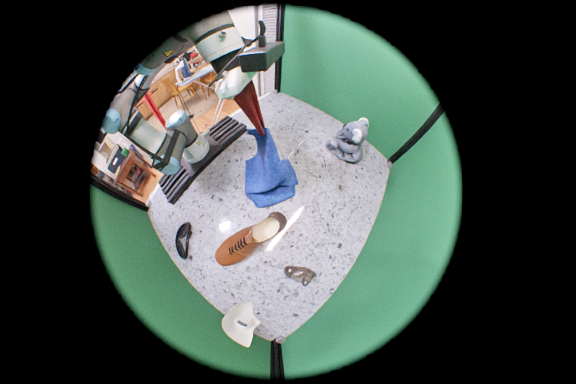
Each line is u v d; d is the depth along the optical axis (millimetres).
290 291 363
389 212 374
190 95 1896
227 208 458
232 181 494
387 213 385
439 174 147
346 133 455
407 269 148
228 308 327
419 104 194
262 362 130
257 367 101
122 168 702
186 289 296
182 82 676
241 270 386
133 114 124
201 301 298
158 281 212
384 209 422
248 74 145
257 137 326
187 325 149
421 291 66
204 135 462
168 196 425
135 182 1104
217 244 412
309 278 322
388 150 524
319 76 477
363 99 427
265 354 178
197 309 245
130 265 145
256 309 333
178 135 300
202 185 486
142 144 194
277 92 715
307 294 358
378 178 522
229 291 354
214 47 74
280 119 620
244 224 441
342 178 512
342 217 456
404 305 82
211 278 366
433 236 115
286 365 117
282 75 597
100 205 114
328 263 398
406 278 133
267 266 395
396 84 226
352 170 528
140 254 220
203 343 119
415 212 225
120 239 162
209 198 469
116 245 130
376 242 350
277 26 251
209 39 58
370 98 394
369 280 252
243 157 532
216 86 134
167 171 305
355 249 413
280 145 558
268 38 475
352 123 412
